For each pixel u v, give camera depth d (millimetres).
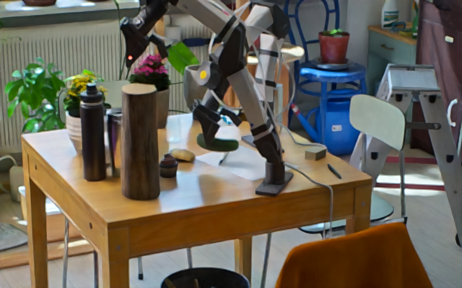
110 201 3175
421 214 5399
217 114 3432
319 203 3351
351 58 6726
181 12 6104
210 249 4946
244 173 3425
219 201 3190
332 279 2755
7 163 5888
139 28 3197
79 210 3269
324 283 2748
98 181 3334
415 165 6105
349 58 6154
